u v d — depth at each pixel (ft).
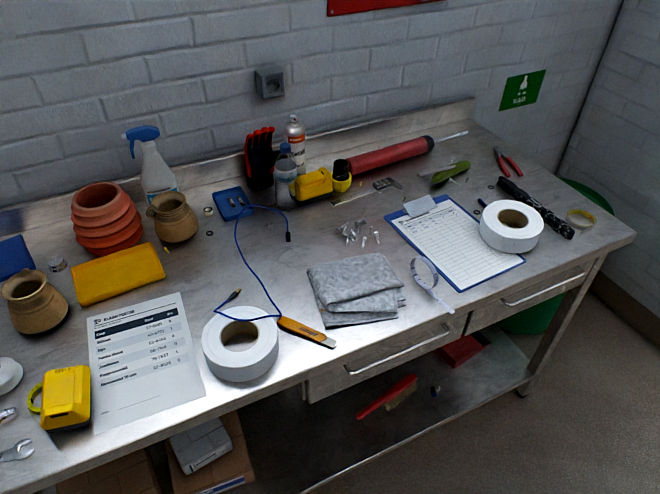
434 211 4.468
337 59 4.654
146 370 3.182
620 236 4.245
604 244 4.163
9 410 2.878
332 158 5.153
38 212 4.171
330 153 5.228
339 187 4.613
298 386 3.756
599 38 6.141
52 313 3.344
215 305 3.609
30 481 2.644
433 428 5.424
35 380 3.116
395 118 5.330
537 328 6.957
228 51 4.135
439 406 5.564
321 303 3.573
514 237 3.936
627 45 5.987
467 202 4.594
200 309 3.579
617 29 6.041
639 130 6.175
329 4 4.245
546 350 5.532
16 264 3.878
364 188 4.748
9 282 3.295
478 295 3.708
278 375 3.167
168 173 4.117
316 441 5.241
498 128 6.356
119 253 3.943
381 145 5.364
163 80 4.042
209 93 4.293
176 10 3.750
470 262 3.964
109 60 3.758
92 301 3.583
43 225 4.266
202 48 4.021
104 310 3.562
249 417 5.442
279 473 4.981
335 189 4.668
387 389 5.724
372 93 5.092
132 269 3.869
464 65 5.416
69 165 4.131
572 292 4.913
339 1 4.268
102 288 3.712
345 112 5.090
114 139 4.167
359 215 4.430
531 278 3.877
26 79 3.581
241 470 4.716
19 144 3.842
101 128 4.058
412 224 4.324
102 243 3.902
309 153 5.100
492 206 4.218
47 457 2.743
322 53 4.543
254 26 4.100
